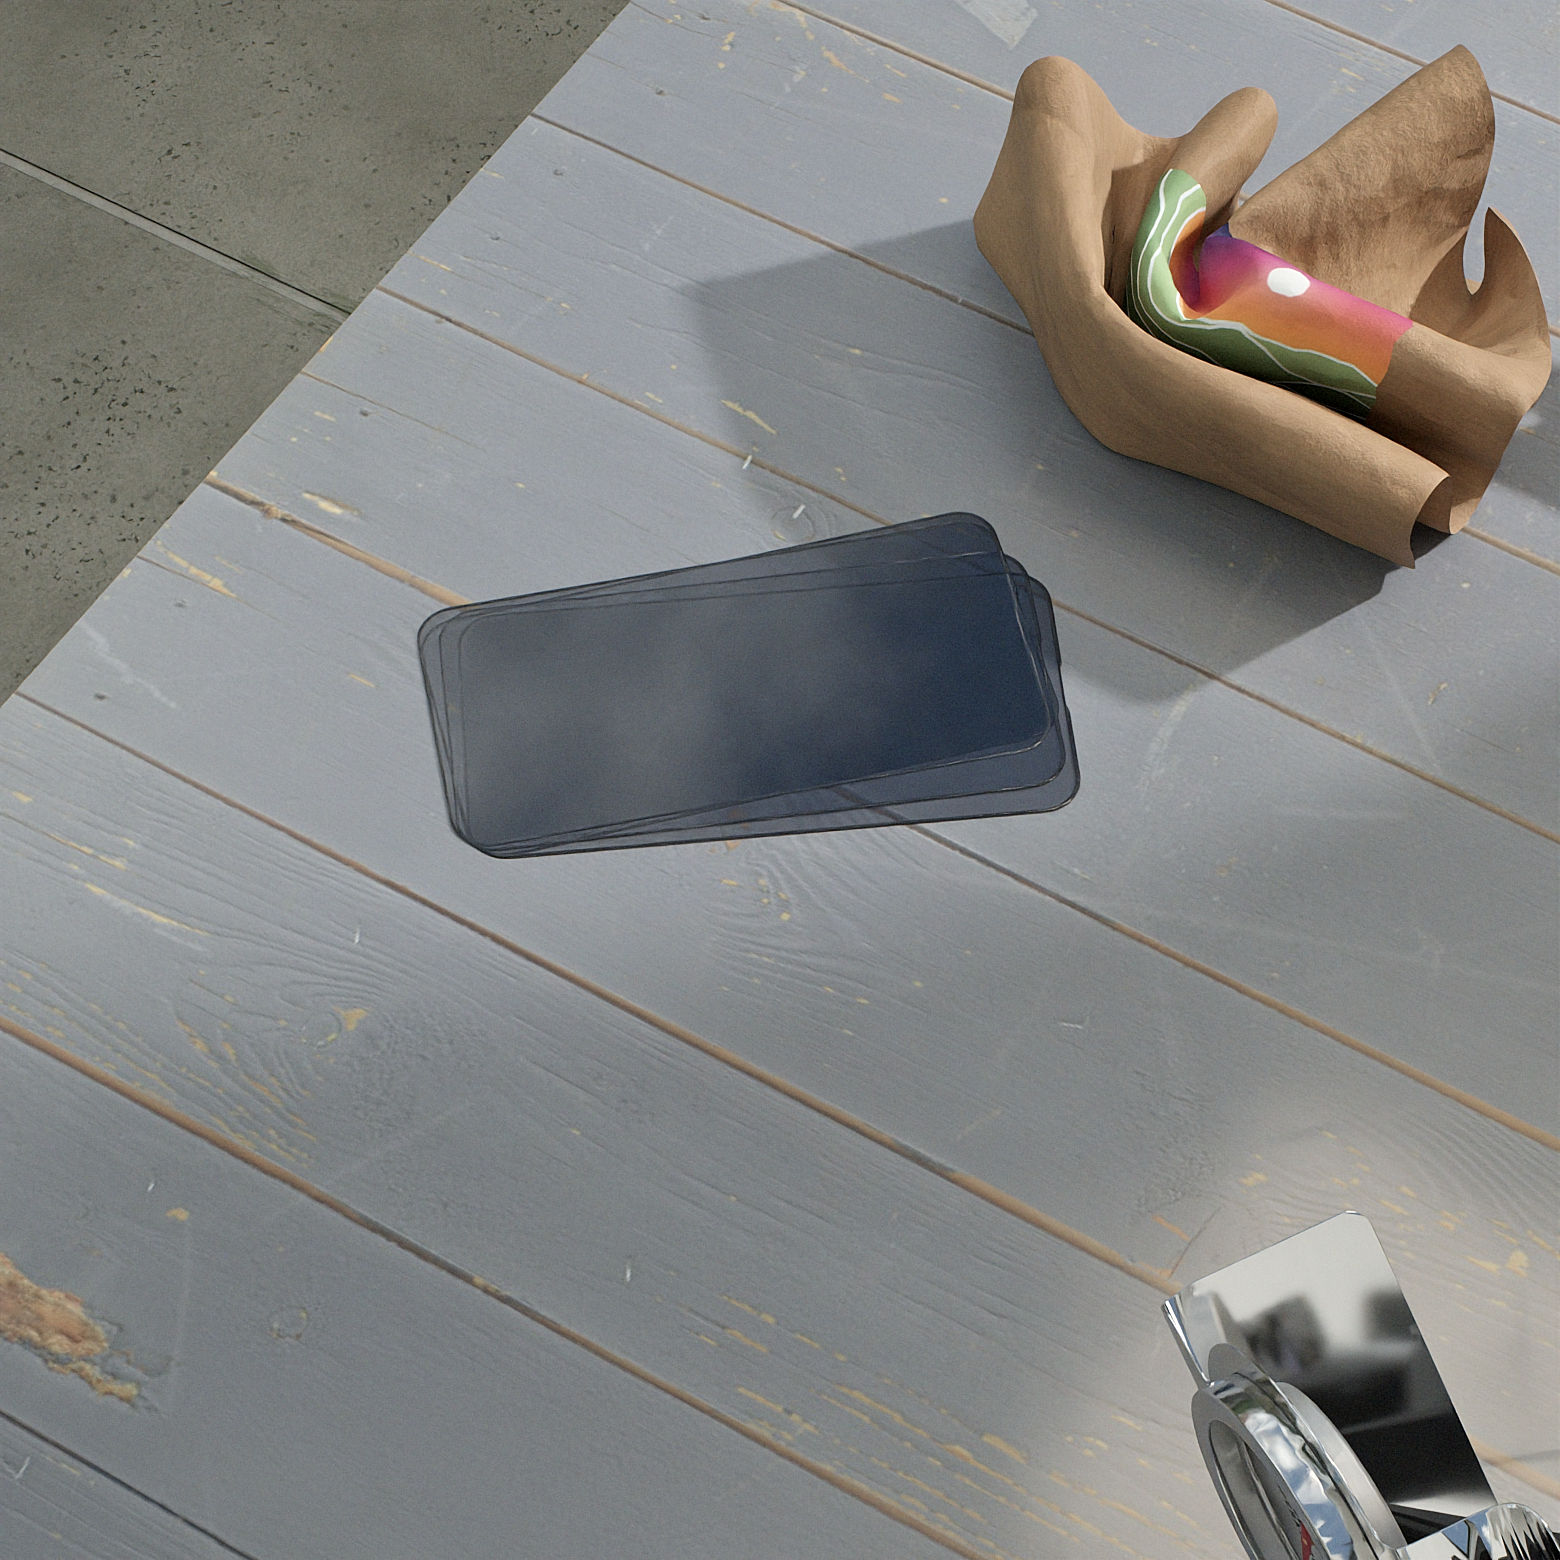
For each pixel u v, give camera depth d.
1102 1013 0.635
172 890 0.646
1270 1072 0.629
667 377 0.711
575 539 0.689
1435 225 0.691
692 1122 0.622
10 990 0.634
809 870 0.650
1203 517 0.694
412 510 0.692
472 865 0.649
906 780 0.660
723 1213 0.612
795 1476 0.587
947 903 0.646
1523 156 0.746
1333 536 0.692
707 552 0.688
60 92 1.939
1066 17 0.765
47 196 1.898
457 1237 0.609
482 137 1.926
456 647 0.674
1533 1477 0.589
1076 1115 0.624
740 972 0.638
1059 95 0.678
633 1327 0.601
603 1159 0.618
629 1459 0.588
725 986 0.636
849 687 0.671
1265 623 0.681
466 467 0.698
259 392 1.829
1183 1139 0.621
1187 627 0.680
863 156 0.743
